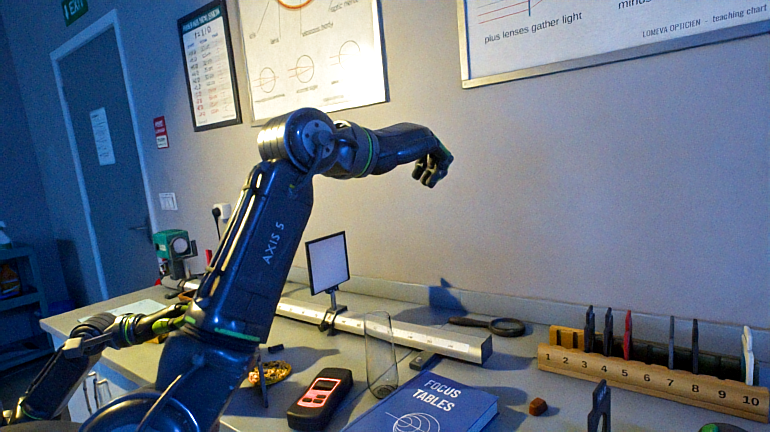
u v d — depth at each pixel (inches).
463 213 42.33
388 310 45.44
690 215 30.92
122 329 29.43
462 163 41.37
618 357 27.93
